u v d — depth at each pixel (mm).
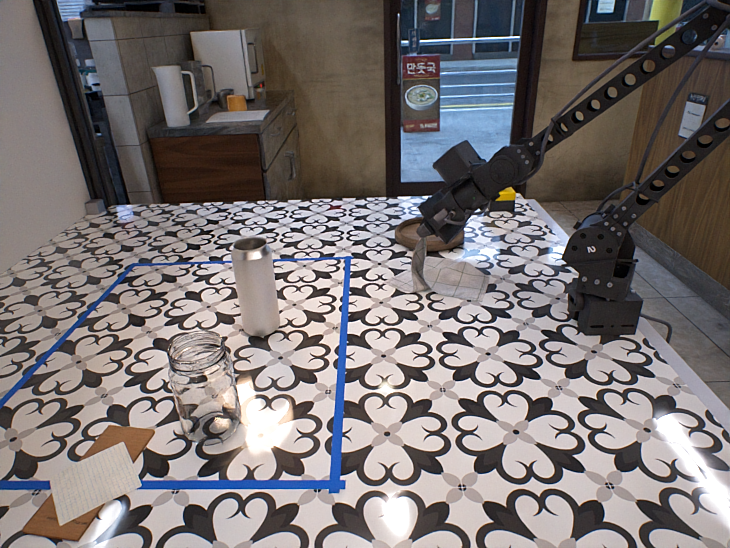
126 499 575
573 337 827
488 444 628
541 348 803
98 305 984
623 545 503
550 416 668
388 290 994
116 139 2044
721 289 2186
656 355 776
